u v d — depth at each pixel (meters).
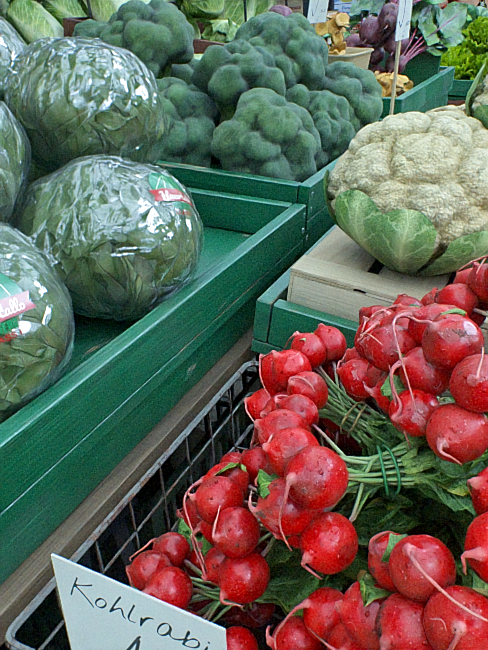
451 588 0.244
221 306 0.651
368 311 0.492
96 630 0.260
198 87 1.022
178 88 0.967
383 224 0.576
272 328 0.657
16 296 0.416
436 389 0.322
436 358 0.309
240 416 1.026
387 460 0.360
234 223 0.874
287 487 0.295
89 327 0.627
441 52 1.674
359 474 0.335
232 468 0.403
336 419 0.457
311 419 0.371
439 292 0.465
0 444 0.391
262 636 0.501
